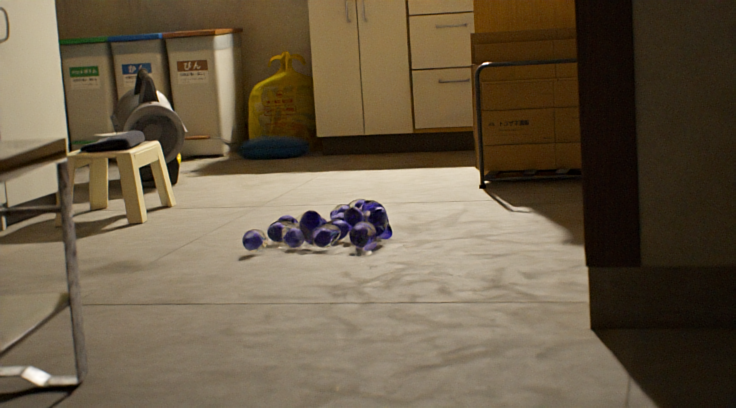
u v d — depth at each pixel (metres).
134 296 3.028
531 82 4.443
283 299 2.893
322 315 2.717
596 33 2.377
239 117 6.150
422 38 5.460
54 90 4.482
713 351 2.259
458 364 2.282
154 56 5.916
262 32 6.215
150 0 6.331
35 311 2.182
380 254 3.347
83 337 2.322
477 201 4.127
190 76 5.890
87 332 2.702
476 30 4.582
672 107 2.369
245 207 4.325
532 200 4.074
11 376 2.290
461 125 5.476
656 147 2.387
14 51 4.223
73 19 6.446
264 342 2.524
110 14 6.394
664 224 2.404
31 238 3.971
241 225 3.957
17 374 2.293
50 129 4.447
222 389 2.223
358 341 2.485
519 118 4.452
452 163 5.147
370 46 5.521
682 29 2.343
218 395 2.189
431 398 2.095
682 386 2.072
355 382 2.213
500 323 2.552
